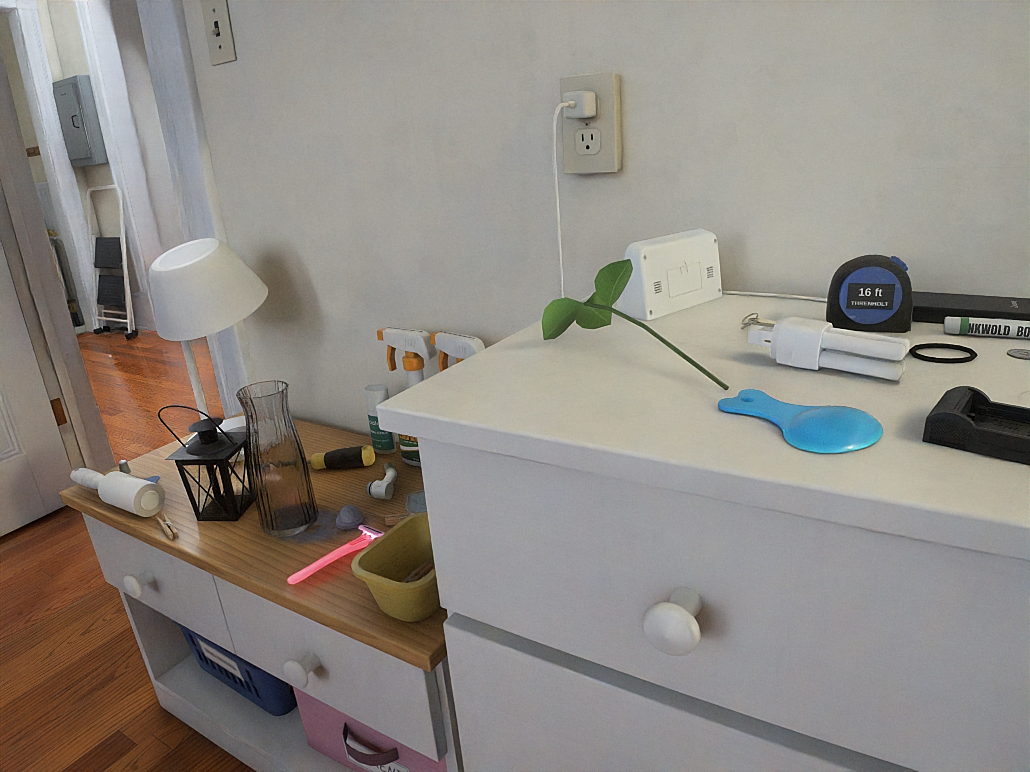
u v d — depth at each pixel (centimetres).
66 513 204.9
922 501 33.2
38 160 452.4
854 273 58.7
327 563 82.3
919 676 37.4
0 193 184.7
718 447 40.8
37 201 194.5
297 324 126.9
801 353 51.6
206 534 92.6
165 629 124.7
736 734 45.9
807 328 51.1
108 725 123.0
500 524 51.2
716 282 75.6
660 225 83.7
